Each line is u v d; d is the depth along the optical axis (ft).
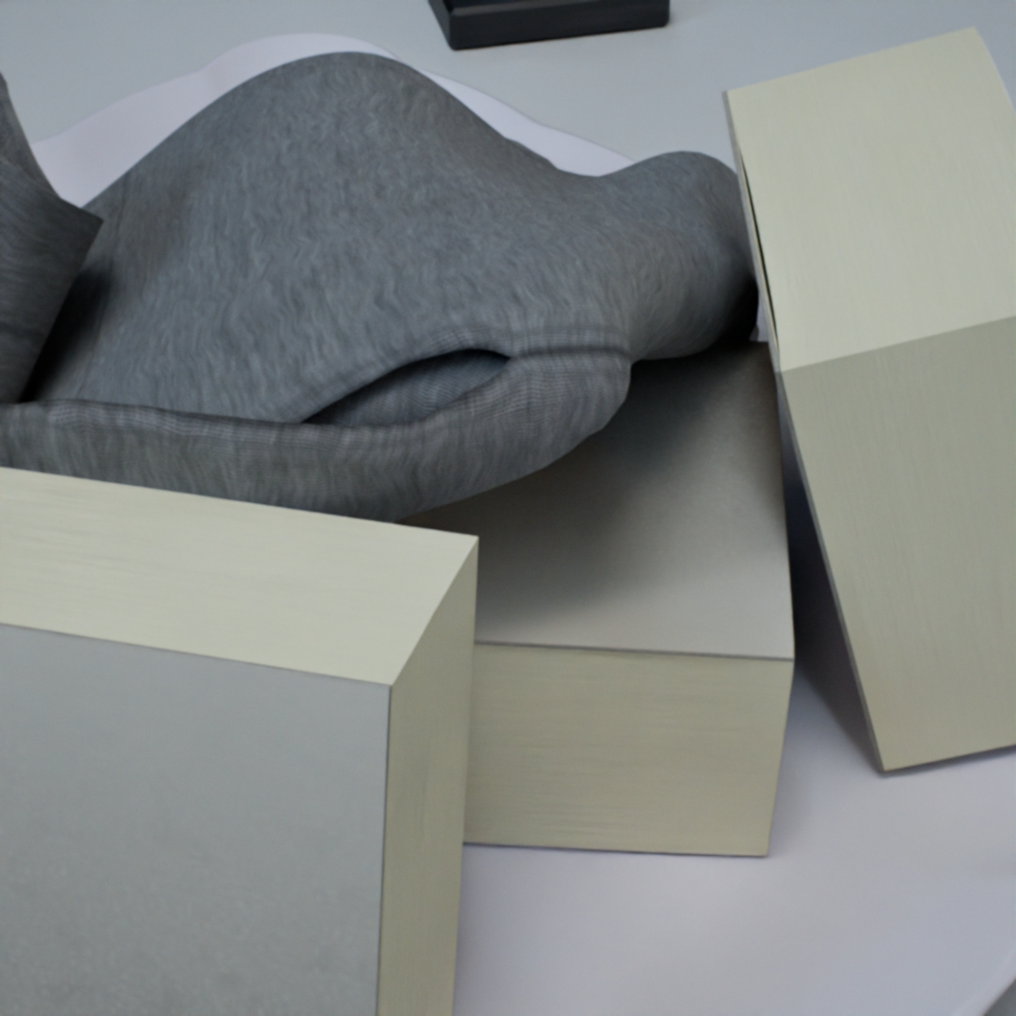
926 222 1.154
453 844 1.054
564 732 1.172
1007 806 1.222
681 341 1.188
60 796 0.930
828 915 1.175
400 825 0.933
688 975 1.155
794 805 1.254
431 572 0.971
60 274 1.251
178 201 1.332
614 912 1.194
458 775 1.042
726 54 1.973
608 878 1.212
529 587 1.169
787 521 1.447
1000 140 1.193
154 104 1.765
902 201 1.174
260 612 0.929
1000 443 1.121
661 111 1.895
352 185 1.216
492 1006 1.146
